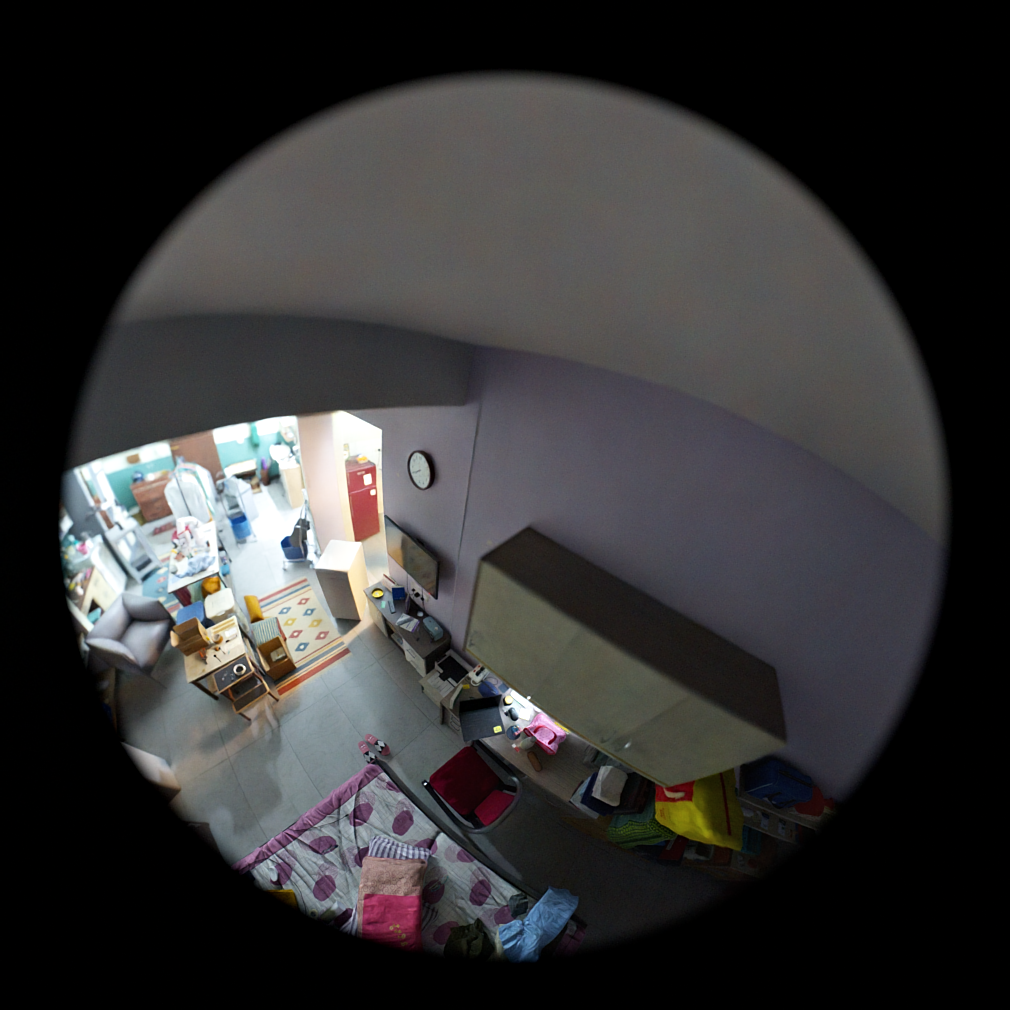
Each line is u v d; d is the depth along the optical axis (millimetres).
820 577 544
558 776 1242
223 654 1416
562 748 1419
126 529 1447
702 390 535
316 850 630
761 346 165
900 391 64
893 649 332
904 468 139
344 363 717
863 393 106
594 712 904
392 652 2489
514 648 1073
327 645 2301
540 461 1136
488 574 1004
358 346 722
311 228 114
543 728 1469
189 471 2320
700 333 216
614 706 826
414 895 522
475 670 1828
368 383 829
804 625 601
